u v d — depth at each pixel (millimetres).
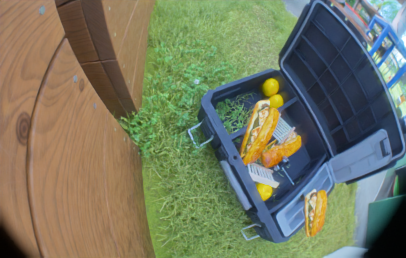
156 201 378
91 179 129
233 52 716
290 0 1474
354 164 223
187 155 457
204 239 295
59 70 96
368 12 564
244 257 261
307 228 215
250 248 277
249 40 804
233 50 740
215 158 456
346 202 312
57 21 80
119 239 126
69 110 113
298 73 478
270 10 1059
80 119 134
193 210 375
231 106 561
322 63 365
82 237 58
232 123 527
